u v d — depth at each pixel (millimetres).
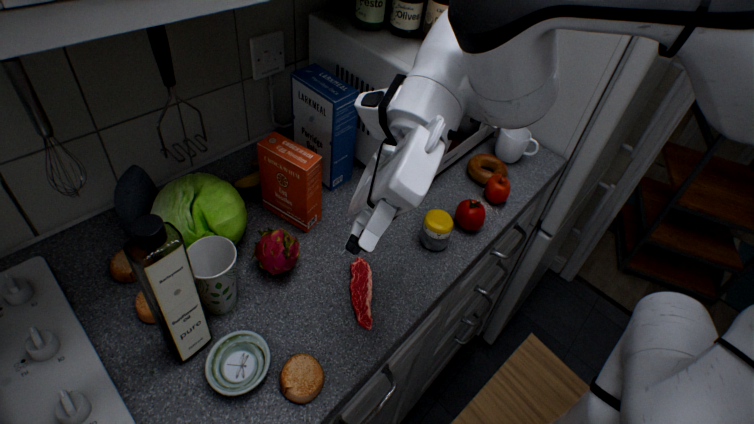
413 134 388
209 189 681
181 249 499
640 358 522
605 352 1799
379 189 404
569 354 1770
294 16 917
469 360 1691
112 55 678
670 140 3157
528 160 1101
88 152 726
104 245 744
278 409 590
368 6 833
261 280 736
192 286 547
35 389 561
